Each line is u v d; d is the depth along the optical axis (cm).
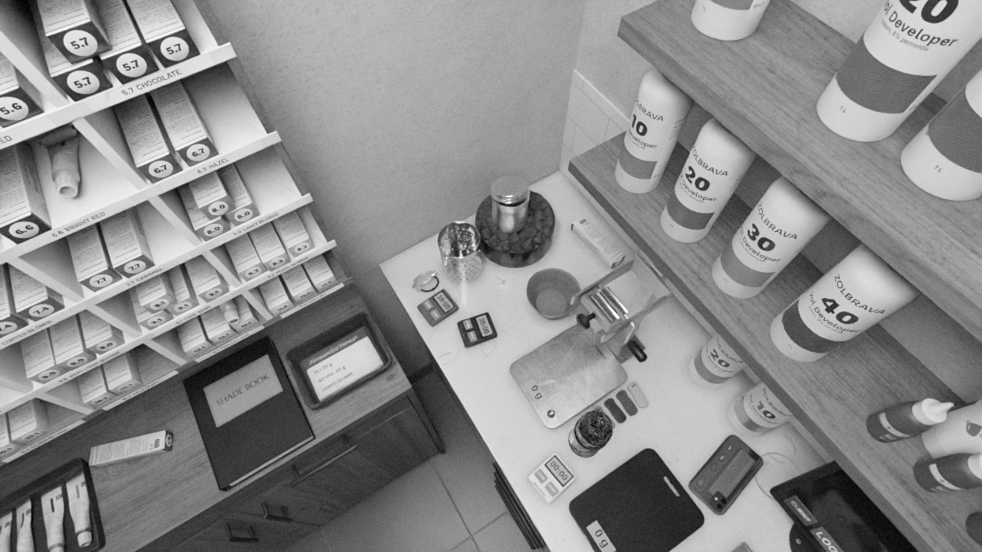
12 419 84.4
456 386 114.9
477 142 116.2
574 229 132.1
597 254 129.6
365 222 116.3
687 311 121.7
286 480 123.3
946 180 48.9
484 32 93.5
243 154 65.0
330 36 78.1
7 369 73.6
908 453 69.3
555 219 135.8
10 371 73.9
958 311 46.8
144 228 74.5
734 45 62.6
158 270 71.9
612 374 113.1
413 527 184.5
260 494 120.9
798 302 71.1
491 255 127.5
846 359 75.9
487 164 124.6
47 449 111.3
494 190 113.3
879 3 58.0
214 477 107.3
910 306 72.6
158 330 81.1
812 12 64.8
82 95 50.2
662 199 91.1
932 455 68.6
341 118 90.8
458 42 92.0
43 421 85.9
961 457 61.7
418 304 125.1
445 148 111.9
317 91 84.1
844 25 62.3
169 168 61.3
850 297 61.0
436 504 187.9
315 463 125.5
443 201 126.4
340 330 118.9
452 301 123.2
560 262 129.4
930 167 49.5
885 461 68.9
